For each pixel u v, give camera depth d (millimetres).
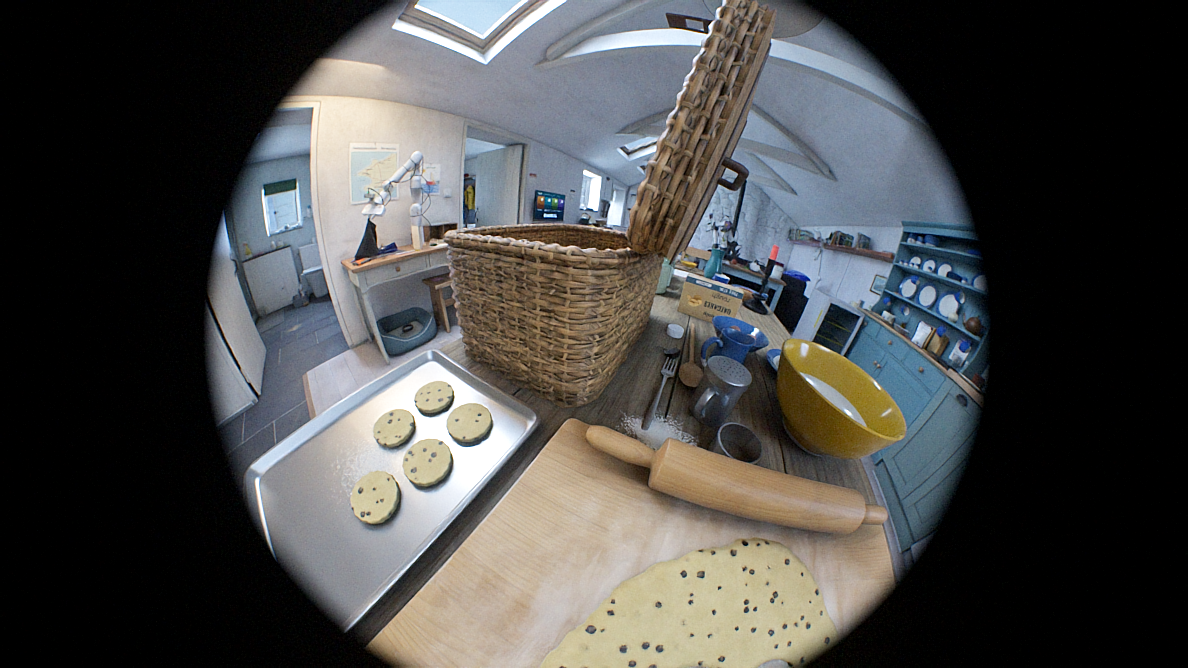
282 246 1320
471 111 1368
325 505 100
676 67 1309
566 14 631
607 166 3866
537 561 128
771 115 1594
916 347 699
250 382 474
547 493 186
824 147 1340
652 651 63
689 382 390
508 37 744
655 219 168
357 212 1021
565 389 298
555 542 145
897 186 781
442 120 1245
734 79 87
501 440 250
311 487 104
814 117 1088
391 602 64
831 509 116
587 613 94
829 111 866
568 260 207
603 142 2844
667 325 610
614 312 271
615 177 4625
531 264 226
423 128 1148
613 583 118
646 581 116
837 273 2407
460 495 177
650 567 129
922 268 796
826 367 328
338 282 1061
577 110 1899
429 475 177
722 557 128
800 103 1071
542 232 526
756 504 144
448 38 580
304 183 1318
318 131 470
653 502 187
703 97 103
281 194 1108
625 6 589
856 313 1356
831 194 1944
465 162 4059
